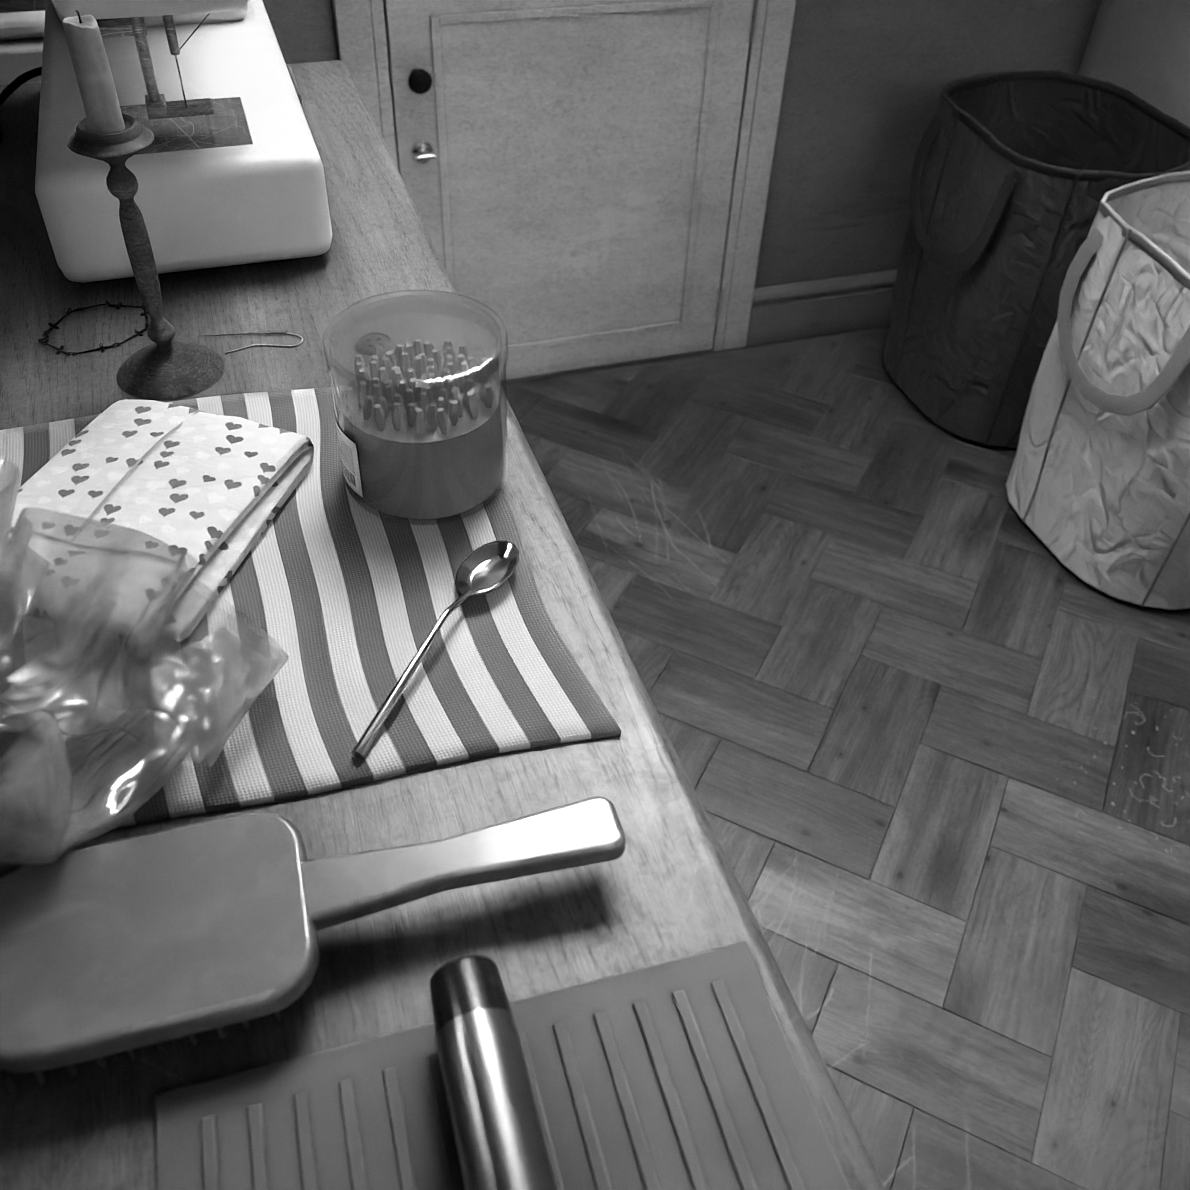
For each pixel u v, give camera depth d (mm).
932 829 1353
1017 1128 1101
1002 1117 1108
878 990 1200
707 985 386
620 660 498
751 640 1572
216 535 516
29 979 352
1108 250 1486
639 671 1521
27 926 365
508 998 382
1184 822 1374
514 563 526
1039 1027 1177
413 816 434
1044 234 1656
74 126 714
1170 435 1460
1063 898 1291
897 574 1684
